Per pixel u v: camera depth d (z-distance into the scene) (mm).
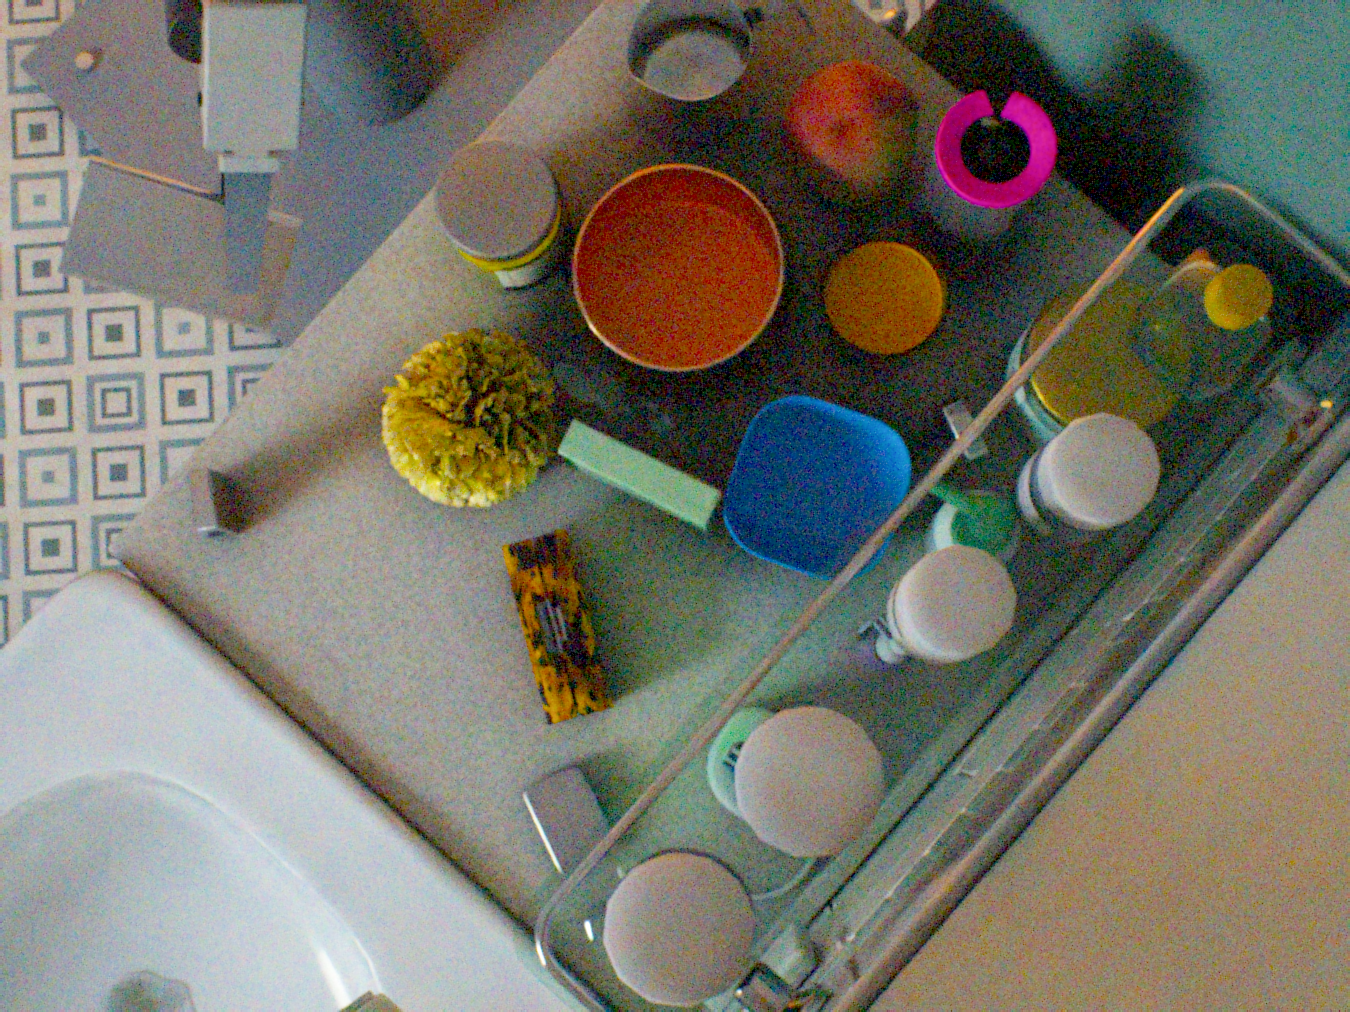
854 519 1299
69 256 1015
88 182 1007
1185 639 861
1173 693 796
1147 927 545
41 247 2201
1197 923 504
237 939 1427
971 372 1311
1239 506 986
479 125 2182
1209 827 571
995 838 855
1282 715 600
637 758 1296
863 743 887
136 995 1427
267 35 863
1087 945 591
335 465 1323
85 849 1425
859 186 1268
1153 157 1313
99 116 2200
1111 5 1165
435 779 1300
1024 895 740
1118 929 572
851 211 1325
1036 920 685
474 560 1313
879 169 1263
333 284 2171
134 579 1324
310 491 1321
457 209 1228
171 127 2196
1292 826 497
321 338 1331
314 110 2191
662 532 1309
